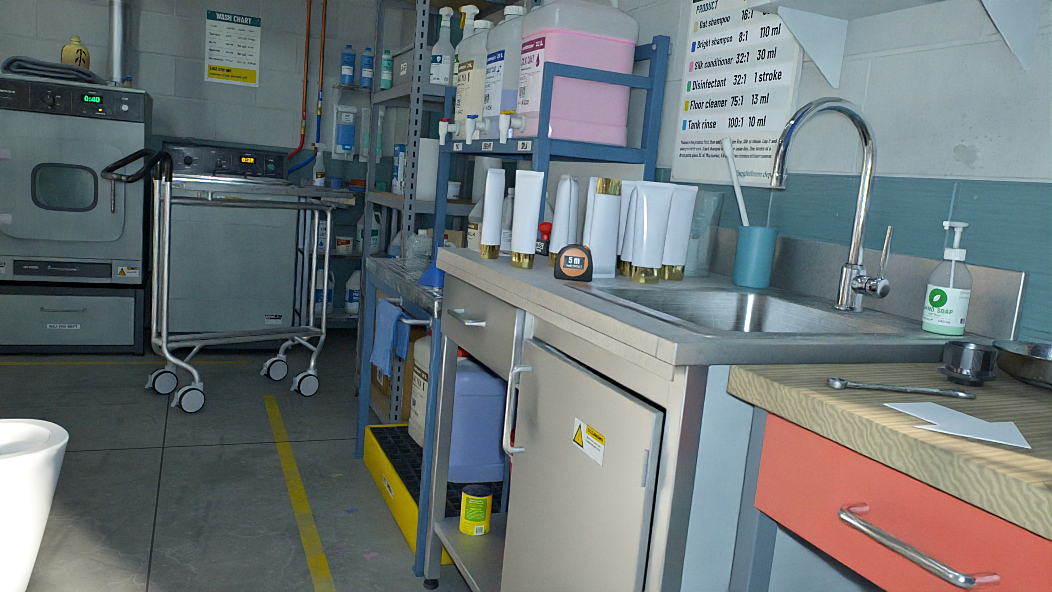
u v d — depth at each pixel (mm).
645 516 1037
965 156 1287
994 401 883
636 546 1046
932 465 690
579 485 1203
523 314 1457
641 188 1517
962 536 686
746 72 1795
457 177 3661
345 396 3606
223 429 3033
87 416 3040
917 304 1345
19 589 1802
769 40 1725
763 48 1743
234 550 2116
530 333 1430
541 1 2909
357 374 3625
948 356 962
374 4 4834
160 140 4512
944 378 985
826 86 1576
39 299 3768
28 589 1848
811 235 1603
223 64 4565
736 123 1823
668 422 1010
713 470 1022
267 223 4099
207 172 4474
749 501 966
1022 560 636
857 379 933
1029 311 1181
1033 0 1166
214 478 2570
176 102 4510
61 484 2423
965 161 1287
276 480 2599
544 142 1996
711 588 1055
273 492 2504
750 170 1772
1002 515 630
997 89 1238
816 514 845
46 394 3256
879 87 1453
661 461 1023
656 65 2080
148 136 4106
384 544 2226
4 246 3672
